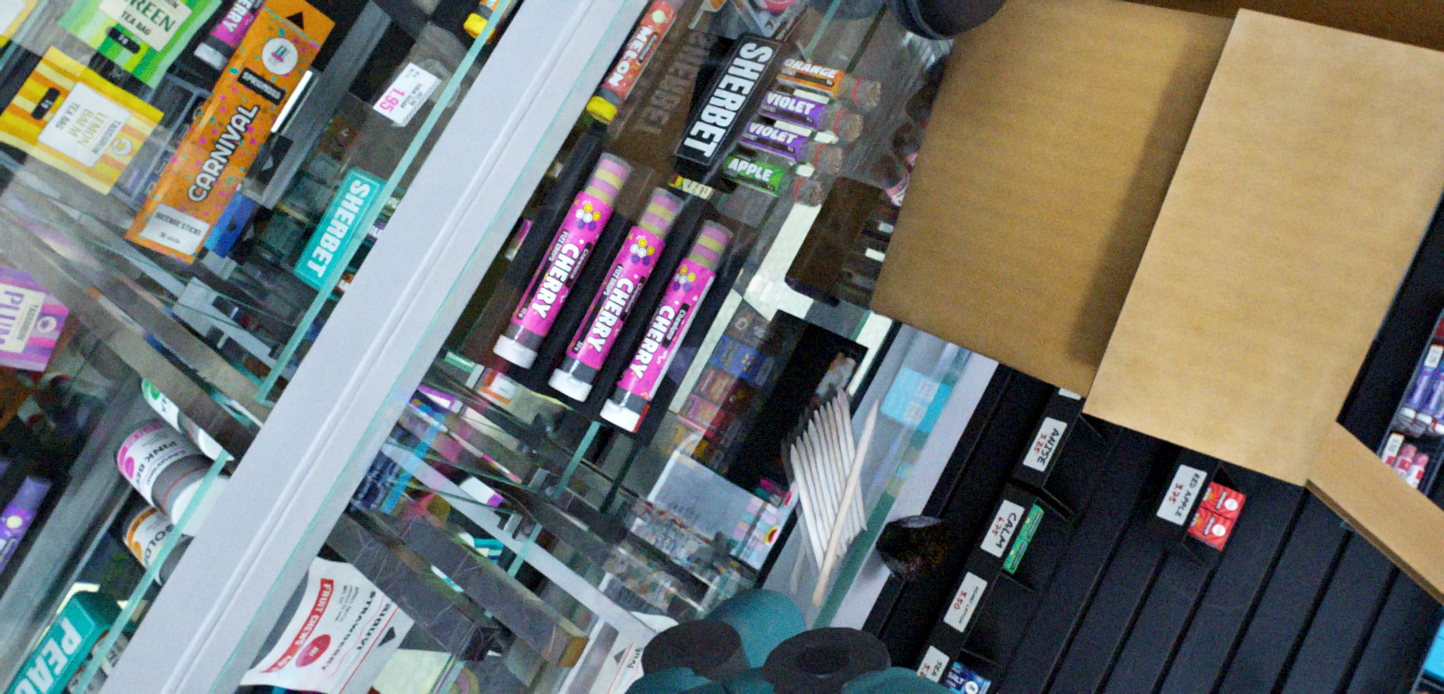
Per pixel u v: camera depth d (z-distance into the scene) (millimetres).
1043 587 1722
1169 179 312
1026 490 1758
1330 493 296
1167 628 1610
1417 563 287
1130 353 303
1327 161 277
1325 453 339
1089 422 1782
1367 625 1505
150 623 198
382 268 206
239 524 197
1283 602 1551
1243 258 288
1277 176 281
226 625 195
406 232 207
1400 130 270
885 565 520
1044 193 337
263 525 194
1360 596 1510
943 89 358
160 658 193
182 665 191
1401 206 273
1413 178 270
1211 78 285
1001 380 1887
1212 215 289
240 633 199
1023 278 343
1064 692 1643
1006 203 345
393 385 207
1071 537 1733
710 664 272
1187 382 299
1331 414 287
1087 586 1687
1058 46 331
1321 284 282
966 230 355
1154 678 1592
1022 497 1637
